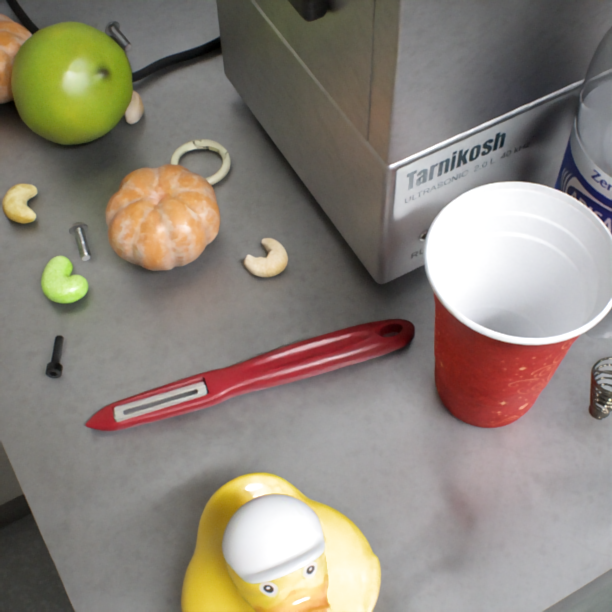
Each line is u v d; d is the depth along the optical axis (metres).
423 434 0.479
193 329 0.512
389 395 0.491
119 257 0.537
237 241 0.543
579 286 0.431
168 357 0.503
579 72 0.456
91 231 0.546
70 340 0.508
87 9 0.645
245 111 0.596
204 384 0.488
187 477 0.467
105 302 0.521
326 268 0.533
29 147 0.580
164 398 0.490
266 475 0.422
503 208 0.431
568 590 0.438
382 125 0.419
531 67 0.433
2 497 1.292
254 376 0.484
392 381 0.495
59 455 0.473
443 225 0.418
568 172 0.440
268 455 0.473
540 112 0.464
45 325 0.513
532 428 0.481
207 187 0.520
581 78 0.461
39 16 0.642
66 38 0.531
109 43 0.543
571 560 0.445
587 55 0.448
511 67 0.425
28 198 0.553
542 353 0.401
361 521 0.455
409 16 0.366
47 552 1.332
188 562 0.445
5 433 0.480
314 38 0.445
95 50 0.534
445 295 0.455
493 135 0.458
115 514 0.457
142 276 0.530
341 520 0.421
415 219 0.479
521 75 0.433
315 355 0.490
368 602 0.411
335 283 0.527
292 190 0.562
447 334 0.422
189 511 0.458
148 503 0.460
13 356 0.503
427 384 0.494
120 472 0.469
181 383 0.485
